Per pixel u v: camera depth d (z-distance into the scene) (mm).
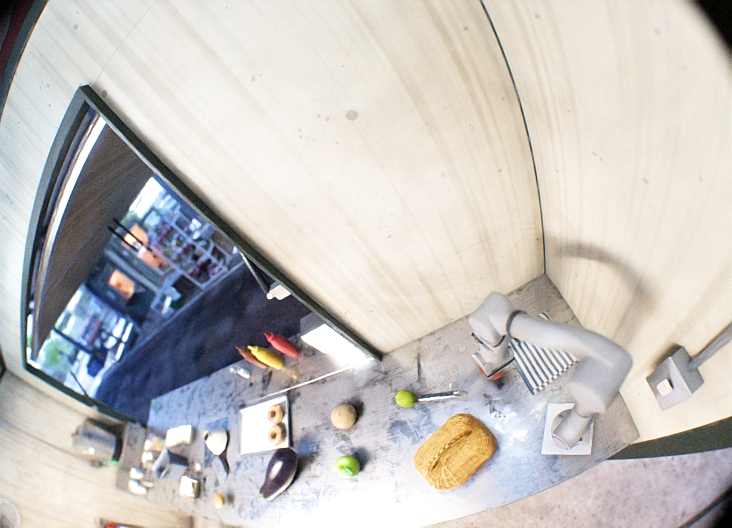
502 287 820
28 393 1088
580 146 322
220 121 401
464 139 480
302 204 547
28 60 163
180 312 5275
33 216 369
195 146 422
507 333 373
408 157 501
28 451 841
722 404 116
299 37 324
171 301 5489
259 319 3289
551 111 343
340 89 398
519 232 666
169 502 1027
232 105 386
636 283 314
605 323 478
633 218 270
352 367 1025
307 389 1073
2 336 691
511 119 449
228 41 305
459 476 495
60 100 259
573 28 173
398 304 804
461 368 794
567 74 246
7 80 156
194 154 432
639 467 656
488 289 816
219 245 4996
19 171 303
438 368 838
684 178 142
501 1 244
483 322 417
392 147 484
